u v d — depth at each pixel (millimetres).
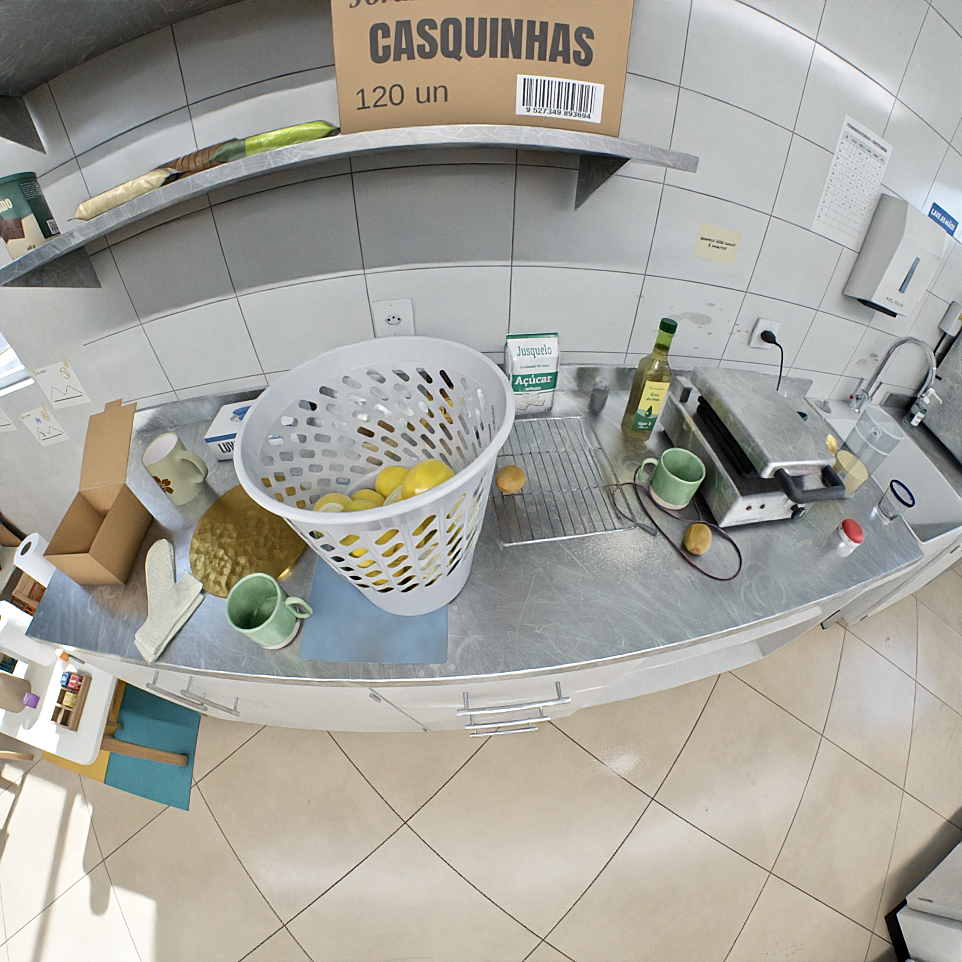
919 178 431
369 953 577
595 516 641
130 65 230
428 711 704
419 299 704
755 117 428
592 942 628
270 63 315
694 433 668
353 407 474
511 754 1076
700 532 569
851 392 1000
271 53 303
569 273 695
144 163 358
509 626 506
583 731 1129
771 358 884
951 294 663
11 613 504
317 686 494
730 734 1077
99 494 509
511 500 660
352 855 799
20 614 538
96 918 399
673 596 538
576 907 715
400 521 284
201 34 242
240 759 949
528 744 1100
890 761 851
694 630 498
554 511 647
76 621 409
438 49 242
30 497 858
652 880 756
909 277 553
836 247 619
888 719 977
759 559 581
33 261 242
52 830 521
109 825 625
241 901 607
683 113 445
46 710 518
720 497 598
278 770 953
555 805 957
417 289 687
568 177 548
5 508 863
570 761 1059
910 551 578
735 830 831
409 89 274
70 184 317
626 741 1098
